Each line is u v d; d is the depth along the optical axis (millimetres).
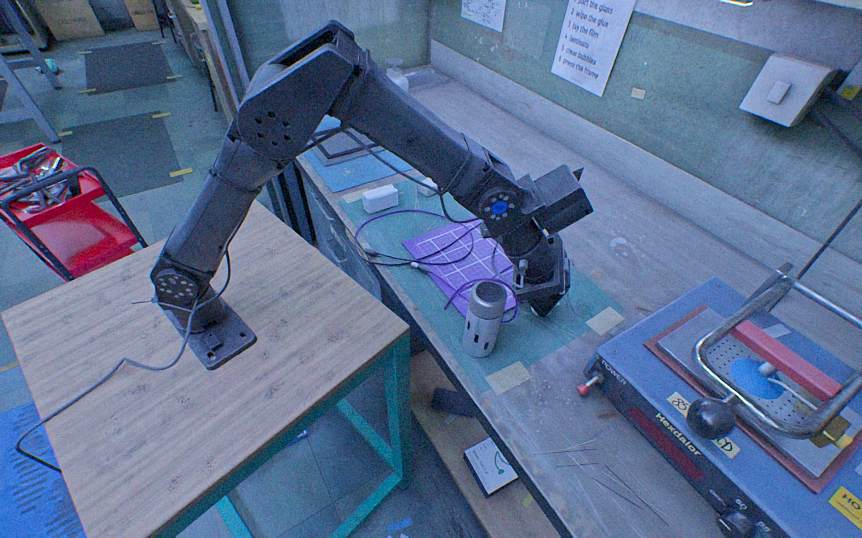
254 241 719
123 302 615
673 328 552
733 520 422
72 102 2953
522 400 556
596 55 892
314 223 1505
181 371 536
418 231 803
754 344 465
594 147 986
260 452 479
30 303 610
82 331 576
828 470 426
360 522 1005
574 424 534
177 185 2247
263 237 727
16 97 2991
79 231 1509
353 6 1227
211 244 461
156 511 421
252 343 565
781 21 616
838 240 655
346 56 323
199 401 507
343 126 373
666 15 748
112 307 608
